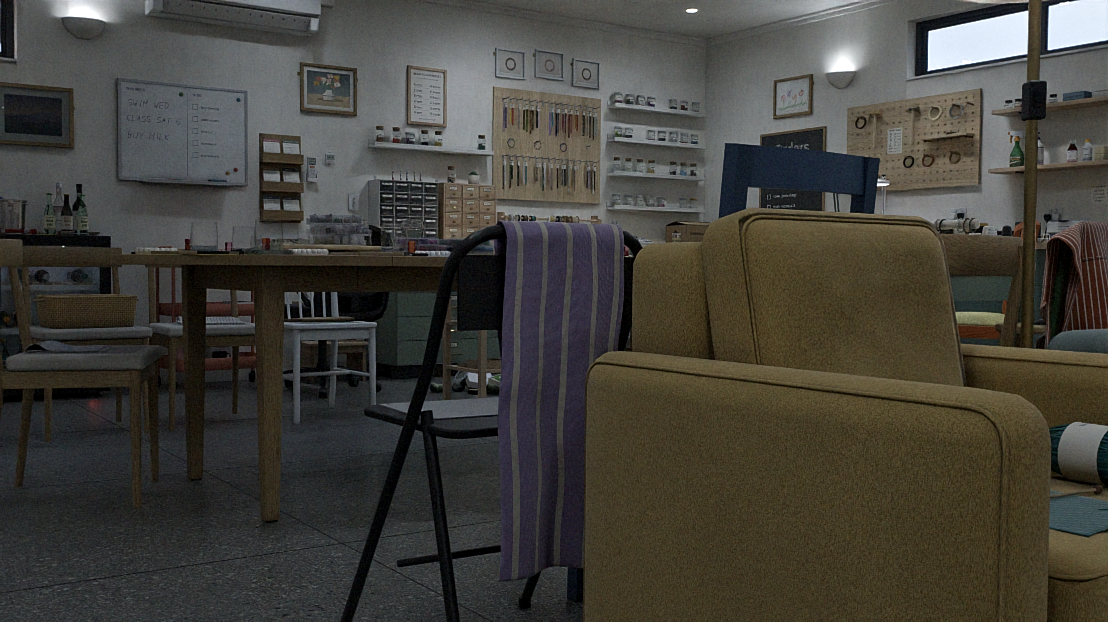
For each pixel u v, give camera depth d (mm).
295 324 4988
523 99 7972
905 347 1615
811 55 8041
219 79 6747
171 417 4749
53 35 6208
